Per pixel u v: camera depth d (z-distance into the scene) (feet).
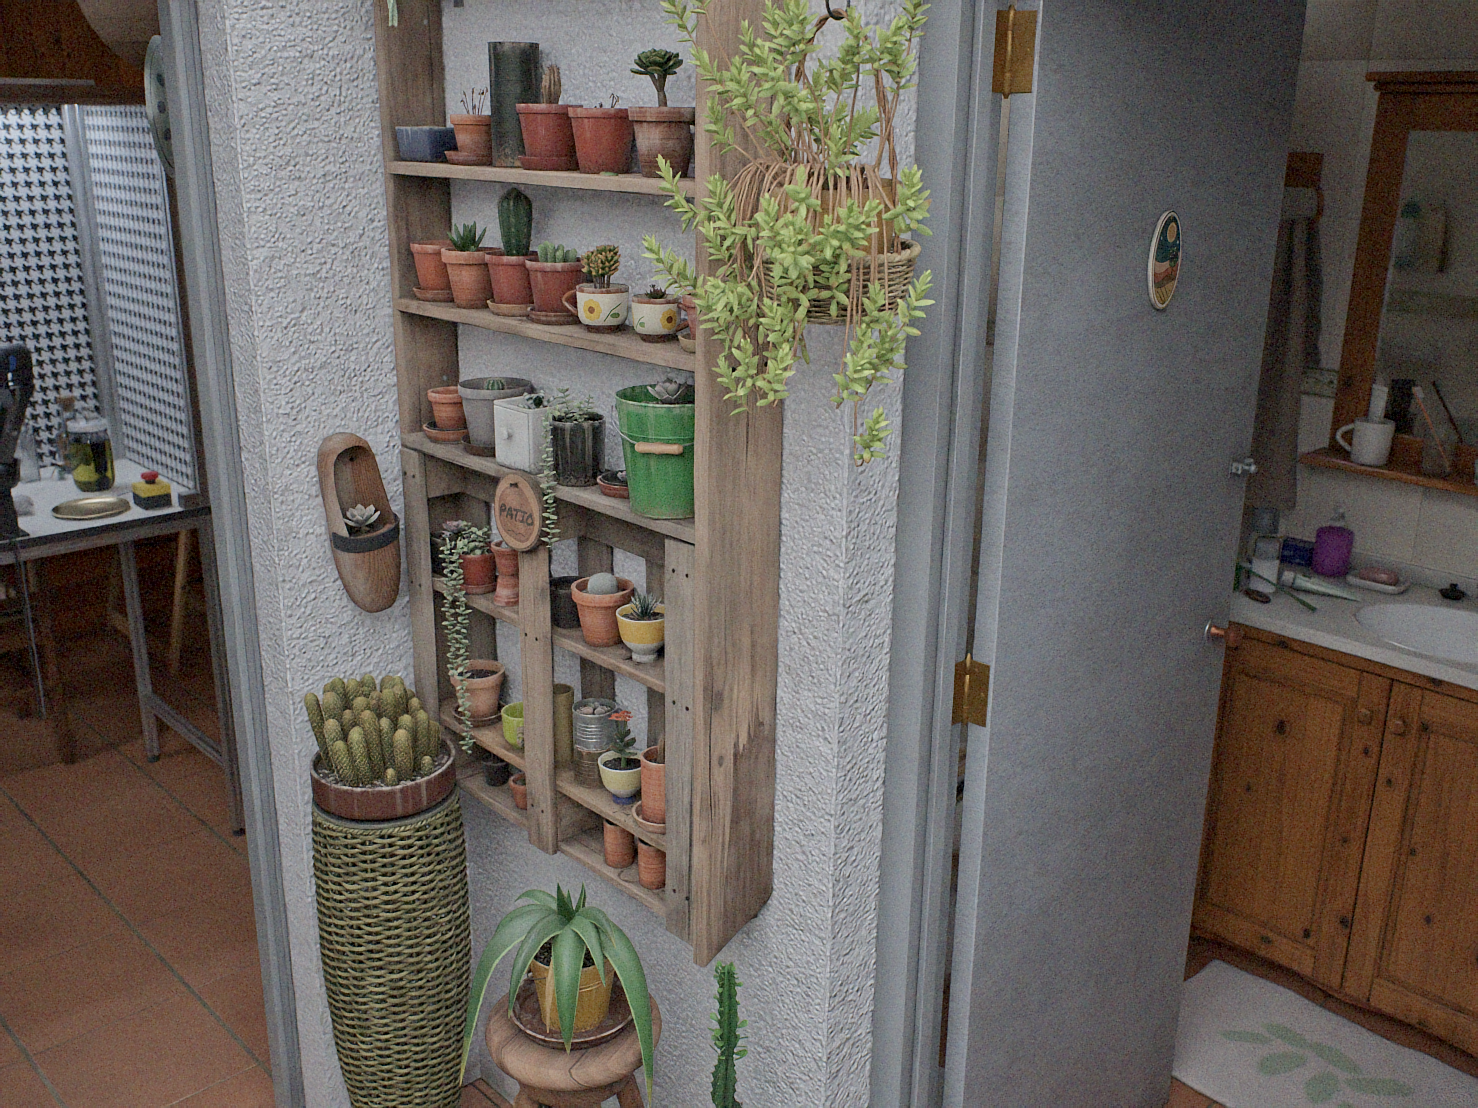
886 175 5.357
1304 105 10.014
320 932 7.363
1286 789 9.586
